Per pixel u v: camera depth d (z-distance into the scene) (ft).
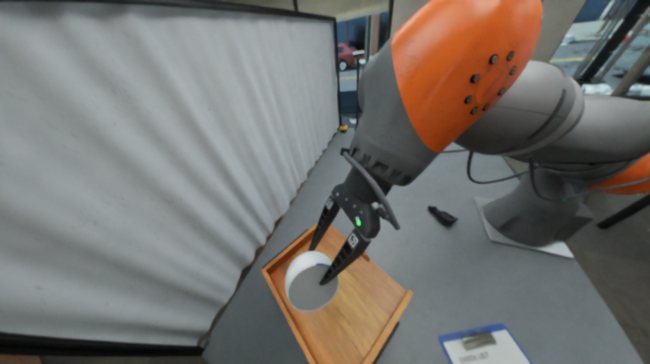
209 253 1.871
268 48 2.183
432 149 0.523
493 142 0.743
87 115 0.920
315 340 1.202
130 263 1.190
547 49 5.271
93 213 0.999
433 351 1.550
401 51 0.476
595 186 1.382
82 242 0.965
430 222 2.580
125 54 1.051
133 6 1.023
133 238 1.193
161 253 1.374
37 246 0.842
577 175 1.334
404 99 0.480
